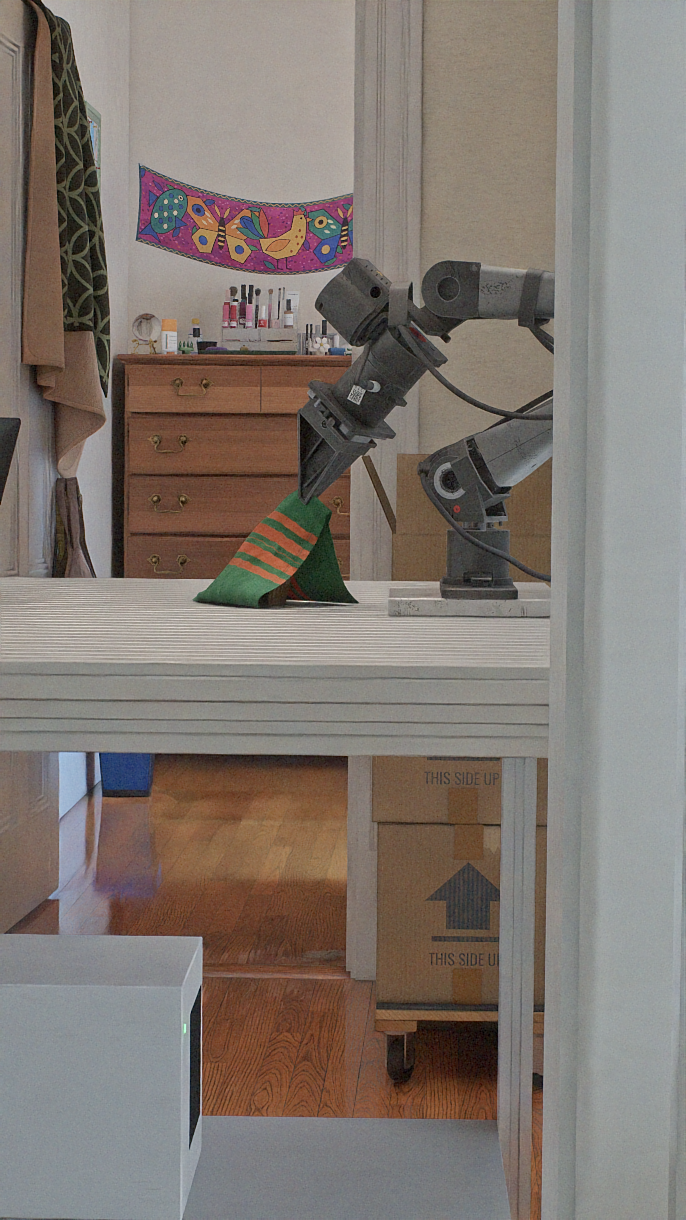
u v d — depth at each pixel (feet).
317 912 20.073
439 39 17.190
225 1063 15.134
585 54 2.435
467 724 6.751
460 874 14.505
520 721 6.717
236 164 29.980
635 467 2.387
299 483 9.034
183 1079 9.453
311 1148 10.431
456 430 17.342
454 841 14.494
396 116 17.174
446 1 17.173
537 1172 12.905
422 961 14.542
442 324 8.944
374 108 17.165
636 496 2.388
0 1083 9.409
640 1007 2.417
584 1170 2.436
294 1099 14.313
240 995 17.013
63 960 9.833
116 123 28.884
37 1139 9.418
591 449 2.403
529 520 15.832
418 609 8.558
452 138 17.226
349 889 17.720
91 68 26.839
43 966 9.716
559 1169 2.500
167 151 30.003
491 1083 14.713
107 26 28.027
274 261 29.932
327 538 9.074
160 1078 9.396
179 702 6.732
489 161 17.225
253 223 30.002
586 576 2.435
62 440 20.182
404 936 14.535
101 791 26.591
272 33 29.873
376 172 17.196
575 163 2.442
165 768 28.909
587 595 2.415
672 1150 2.429
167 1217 9.426
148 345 30.147
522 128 17.203
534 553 15.854
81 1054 9.396
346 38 29.842
